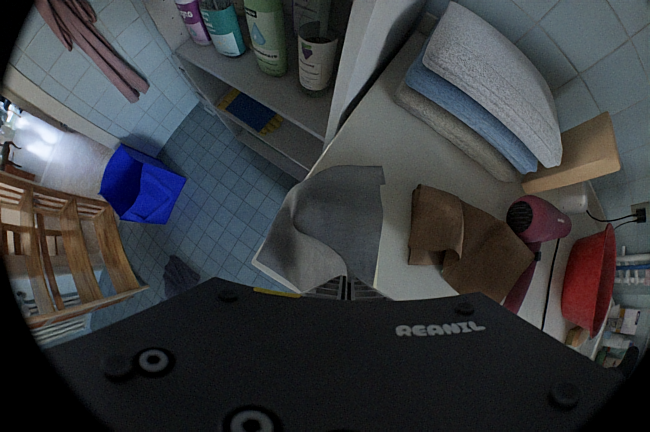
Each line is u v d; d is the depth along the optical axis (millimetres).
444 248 195
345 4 382
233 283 54
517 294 199
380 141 264
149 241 820
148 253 797
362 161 252
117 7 275
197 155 1023
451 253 213
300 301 50
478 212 237
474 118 217
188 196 952
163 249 833
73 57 208
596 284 157
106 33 300
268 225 1003
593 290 163
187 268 839
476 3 244
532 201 216
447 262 212
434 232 215
